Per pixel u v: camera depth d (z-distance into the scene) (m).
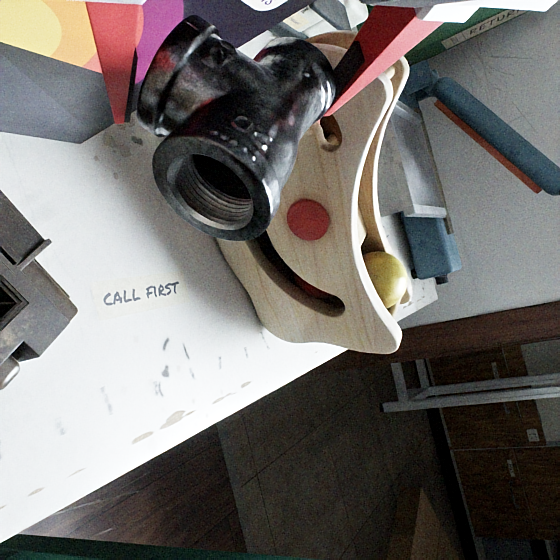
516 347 2.506
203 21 0.142
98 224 0.297
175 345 0.327
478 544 2.713
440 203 0.761
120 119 0.153
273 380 0.410
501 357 2.530
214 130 0.122
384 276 0.375
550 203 0.870
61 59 0.207
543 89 0.860
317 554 1.636
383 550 2.021
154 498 1.153
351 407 2.078
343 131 0.300
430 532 2.202
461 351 0.973
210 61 0.136
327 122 0.369
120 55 0.121
